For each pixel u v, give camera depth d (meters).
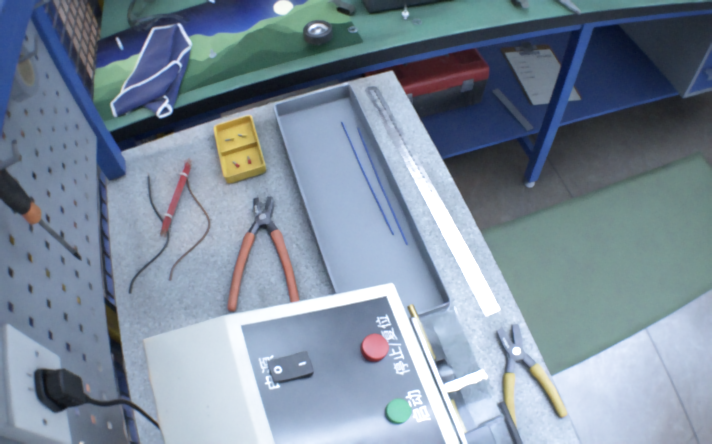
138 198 0.869
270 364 0.448
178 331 0.461
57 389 0.335
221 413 0.421
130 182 0.888
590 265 1.652
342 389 0.456
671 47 1.660
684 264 1.636
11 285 0.399
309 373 0.449
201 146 0.926
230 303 0.751
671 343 1.492
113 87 0.999
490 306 0.753
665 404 1.385
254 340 0.463
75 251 0.477
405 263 0.790
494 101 1.826
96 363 0.543
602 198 1.789
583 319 1.553
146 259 0.805
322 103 0.961
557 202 1.791
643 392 1.414
